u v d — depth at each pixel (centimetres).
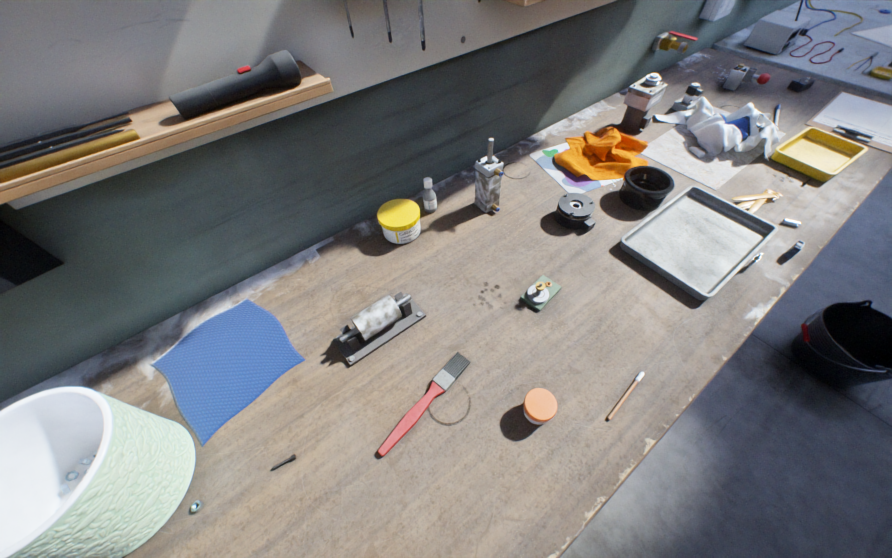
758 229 79.0
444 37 65.7
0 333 53.8
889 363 139.9
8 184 34.9
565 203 80.5
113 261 57.3
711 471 128.8
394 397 58.4
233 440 54.9
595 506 48.3
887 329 142.2
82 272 55.5
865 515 119.5
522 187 91.2
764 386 147.4
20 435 44.6
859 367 130.8
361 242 80.6
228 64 48.3
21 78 38.0
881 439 133.8
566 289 70.9
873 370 127.2
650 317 66.4
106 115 43.9
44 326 56.9
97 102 42.7
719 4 118.8
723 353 61.5
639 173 87.0
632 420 55.1
